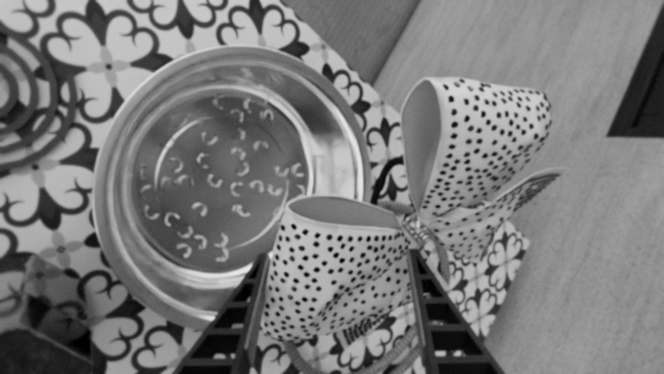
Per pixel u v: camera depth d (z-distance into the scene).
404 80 1.290
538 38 0.954
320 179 0.416
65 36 0.305
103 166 0.264
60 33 0.303
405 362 0.518
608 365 0.547
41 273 0.284
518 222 0.753
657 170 0.625
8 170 0.297
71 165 0.317
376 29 1.416
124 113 0.267
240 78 0.351
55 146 0.310
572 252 0.656
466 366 0.143
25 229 0.307
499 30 1.073
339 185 0.394
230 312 0.173
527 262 0.702
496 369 0.138
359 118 0.449
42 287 0.263
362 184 0.373
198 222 0.372
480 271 0.588
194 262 0.375
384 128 0.468
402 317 0.519
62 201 0.317
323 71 0.419
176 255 0.366
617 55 0.777
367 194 0.376
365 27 1.392
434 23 1.333
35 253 0.312
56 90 0.303
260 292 0.178
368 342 0.495
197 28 0.352
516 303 0.680
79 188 0.322
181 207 0.363
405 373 0.535
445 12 1.317
